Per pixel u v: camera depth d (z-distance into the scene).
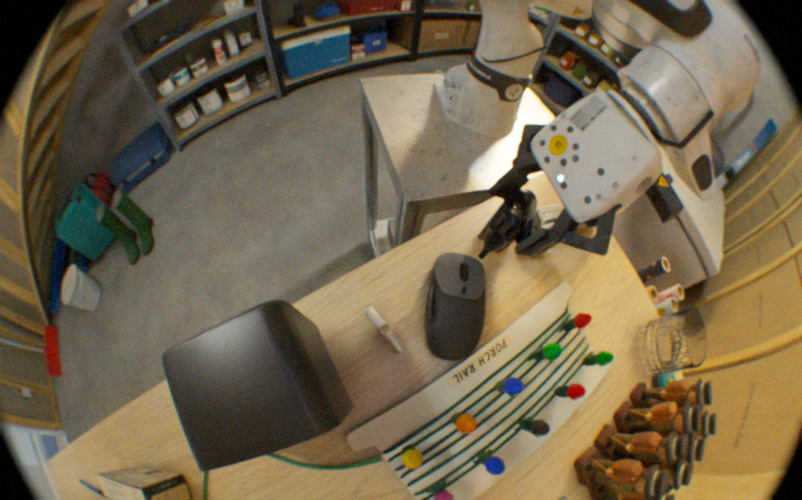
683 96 0.081
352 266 1.241
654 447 0.154
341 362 0.266
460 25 1.771
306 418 0.135
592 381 0.265
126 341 0.958
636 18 0.079
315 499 0.208
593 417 0.258
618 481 0.161
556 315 0.292
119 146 1.207
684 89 0.077
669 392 0.201
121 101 0.934
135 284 1.081
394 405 0.255
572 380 0.265
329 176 1.415
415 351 0.277
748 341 0.249
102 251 1.059
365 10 1.369
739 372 0.233
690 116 0.086
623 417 0.241
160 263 1.146
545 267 0.326
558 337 0.283
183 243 1.203
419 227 0.495
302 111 1.619
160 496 0.129
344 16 1.369
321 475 0.220
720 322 0.424
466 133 0.476
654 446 0.154
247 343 0.146
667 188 0.187
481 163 0.449
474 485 0.218
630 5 0.070
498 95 0.397
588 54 1.462
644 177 0.140
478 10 1.647
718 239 0.489
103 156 1.118
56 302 0.838
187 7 0.736
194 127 1.416
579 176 0.180
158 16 0.620
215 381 0.135
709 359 0.378
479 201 0.466
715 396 0.277
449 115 0.479
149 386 0.905
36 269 0.529
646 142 0.126
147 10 0.405
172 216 1.256
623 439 0.204
